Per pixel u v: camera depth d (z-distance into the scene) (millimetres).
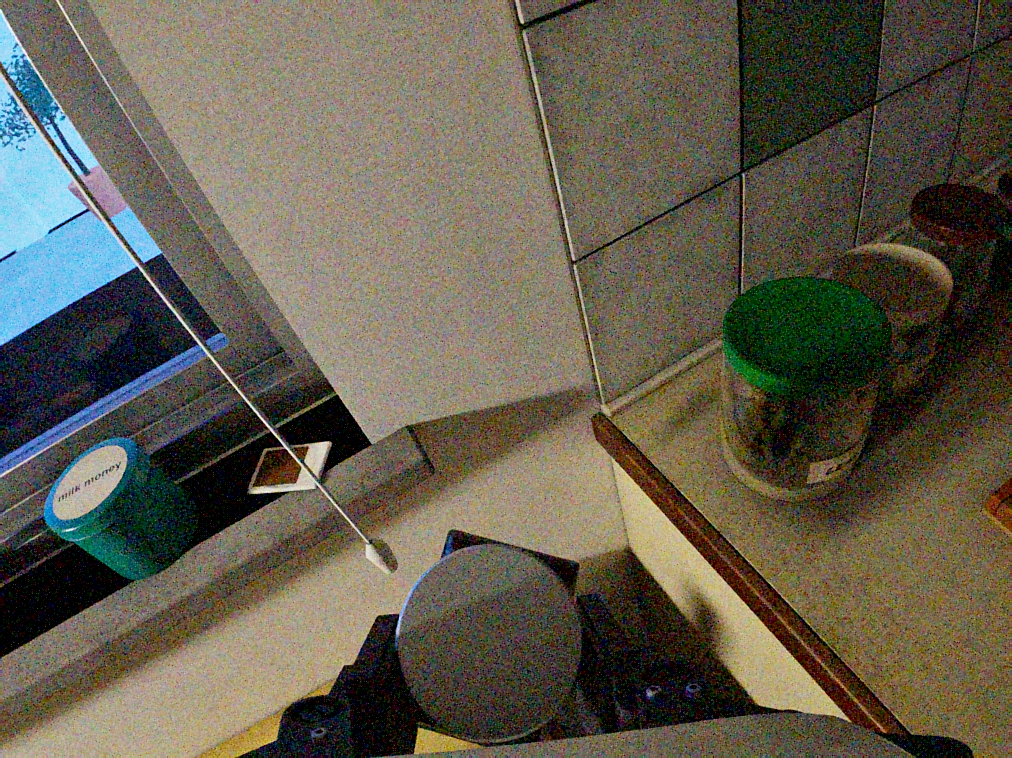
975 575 333
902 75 441
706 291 475
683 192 402
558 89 317
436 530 501
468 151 324
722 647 547
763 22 353
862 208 515
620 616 800
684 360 510
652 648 915
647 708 89
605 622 123
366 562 482
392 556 329
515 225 365
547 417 485
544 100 317
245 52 247
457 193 335
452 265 360
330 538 446
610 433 489
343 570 474
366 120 289
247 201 284
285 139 276
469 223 350
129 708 449
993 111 537
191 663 453
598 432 507
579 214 372
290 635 490
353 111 284
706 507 420
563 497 564
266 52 251
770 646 426
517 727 113
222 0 231
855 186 492
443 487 474
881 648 324
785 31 364
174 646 433
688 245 435
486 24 289
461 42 288
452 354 400
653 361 494
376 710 105
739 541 396
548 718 114
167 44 231
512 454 491
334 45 263
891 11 396
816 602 354
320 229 310
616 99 337
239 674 489
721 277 474
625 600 776
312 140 283
